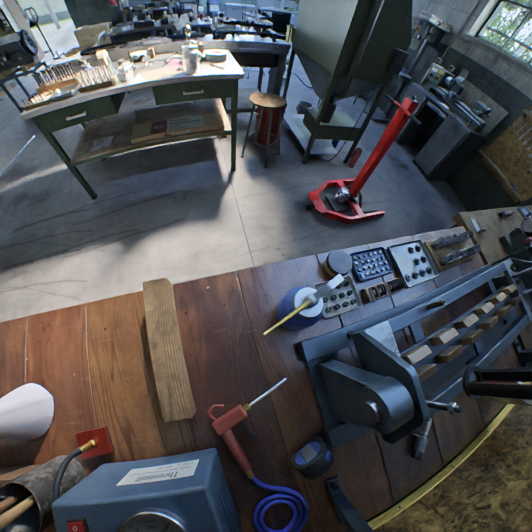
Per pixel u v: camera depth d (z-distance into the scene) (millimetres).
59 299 1128
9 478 172
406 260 513
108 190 1527
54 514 132
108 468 233
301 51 1309
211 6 3179
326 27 955
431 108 1890
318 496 281
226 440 297
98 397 305
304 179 1814
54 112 780
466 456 303
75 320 352
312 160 1951
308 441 326
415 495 275
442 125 1723
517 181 1431
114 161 1672
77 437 259
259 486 275
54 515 131
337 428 315
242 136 1983
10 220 1286
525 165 1311
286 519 258
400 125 992
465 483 245
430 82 1733
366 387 220
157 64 978
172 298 387
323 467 257
